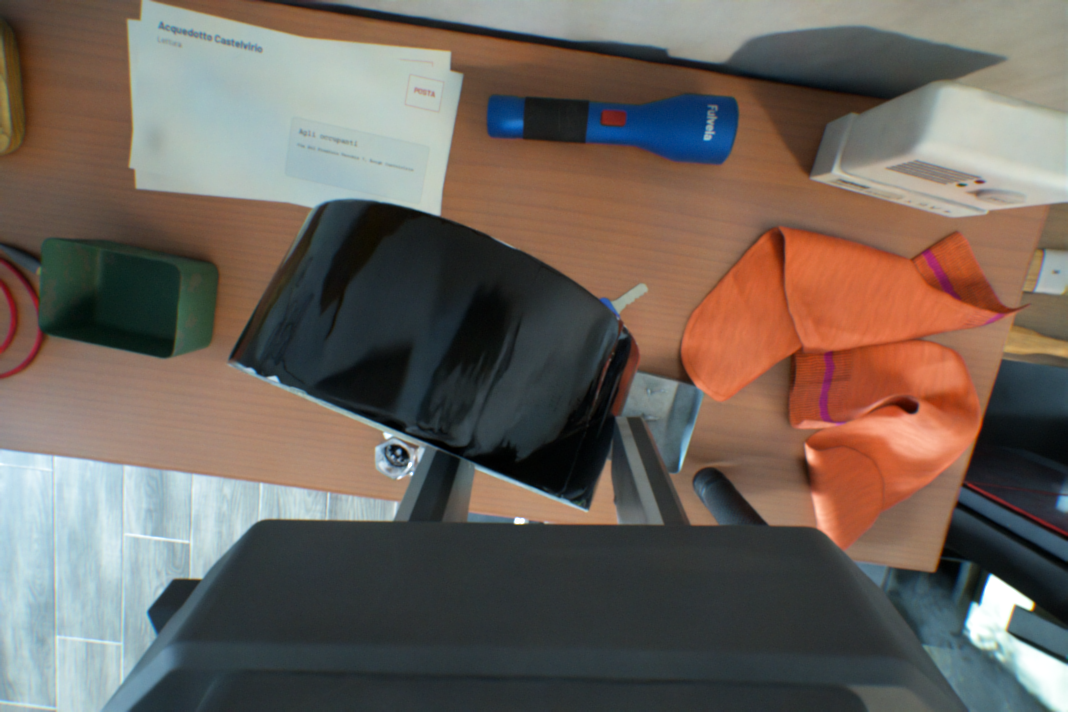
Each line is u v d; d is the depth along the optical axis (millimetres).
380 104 357
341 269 119
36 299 380
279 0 366
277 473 407
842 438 400
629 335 141
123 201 370
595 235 375
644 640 64
